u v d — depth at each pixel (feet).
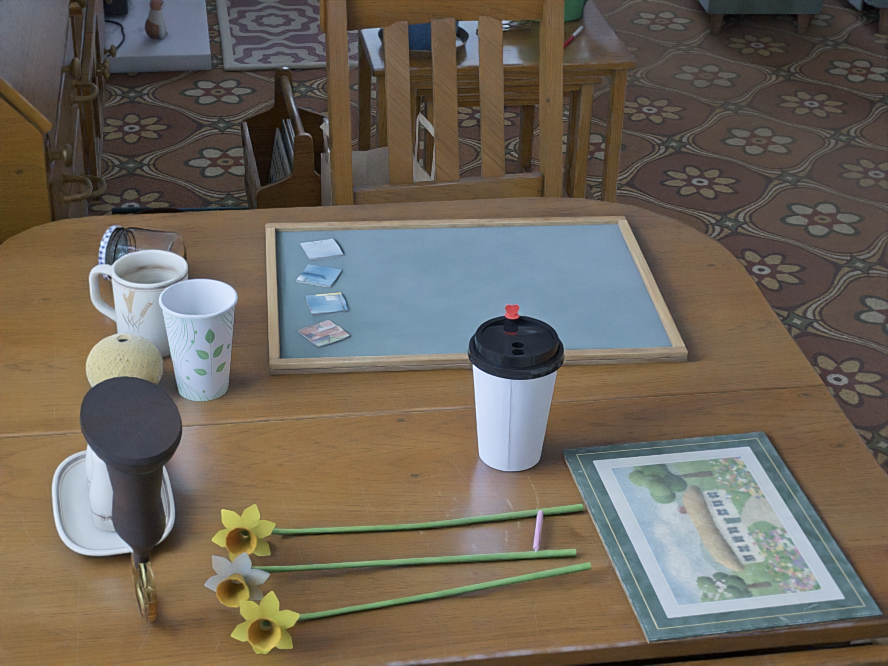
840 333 10.892
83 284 6.193
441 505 5.027
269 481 5.111
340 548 4.826
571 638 4.507
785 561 4.806
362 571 4.735
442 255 6.437
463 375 5.697
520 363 4.945
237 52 15.069
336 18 7.825
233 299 5.444
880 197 12.783
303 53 15.097
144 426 4.163
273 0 16.374
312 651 4.430
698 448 5.311
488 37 8.133
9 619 4.507
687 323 6.065
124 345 5.404
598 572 4.763
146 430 4.148
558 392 5.617
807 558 4.822
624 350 5.789
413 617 4.564
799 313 11.115
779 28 16.166
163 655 4.398
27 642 4.428
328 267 6.321
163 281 5.834
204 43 14.865
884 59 15.486
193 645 4.437
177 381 5.511
